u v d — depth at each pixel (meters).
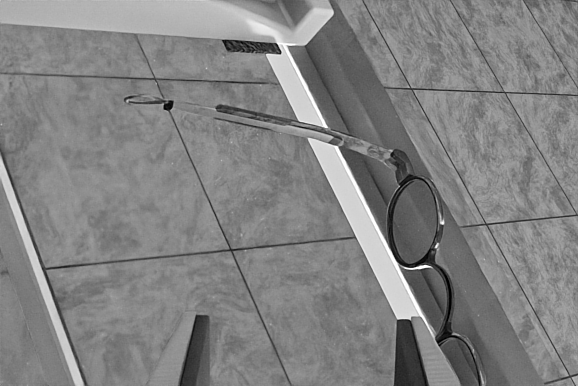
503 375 0.377
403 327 0.155
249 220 1.785
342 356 1.731
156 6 0.343
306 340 1.705
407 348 0.148
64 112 1.681
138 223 1.639
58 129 1.653
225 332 1.616
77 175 1.623
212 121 1.873
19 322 1.419
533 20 2.855
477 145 2.335
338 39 0.437
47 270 1.492
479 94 2.466
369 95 0.427
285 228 1.825
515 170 2.368
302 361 1.674
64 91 1.706
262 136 1.928
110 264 1.563
